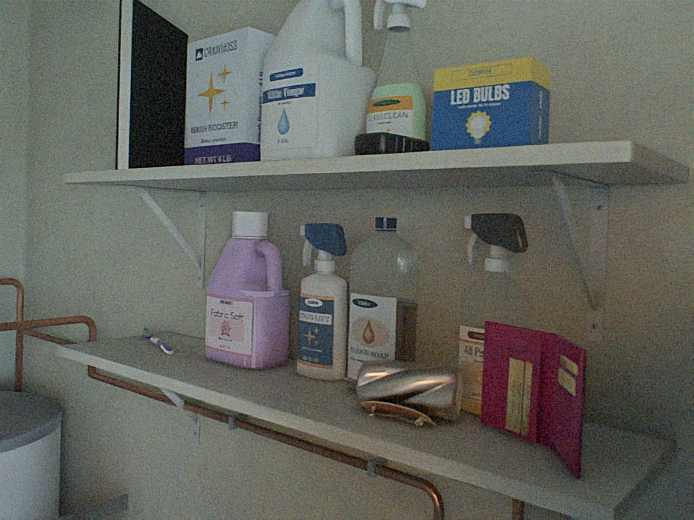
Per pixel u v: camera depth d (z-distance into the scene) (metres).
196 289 1.322
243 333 1.039
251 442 1.214
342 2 0.934
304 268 1.129
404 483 0.951
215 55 1.061
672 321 0.752
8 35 1.765
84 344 1.202
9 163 1.781
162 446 1.396
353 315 0.904
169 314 1.381
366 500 1.039
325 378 0.979
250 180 0.939
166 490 1.386
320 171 0.774
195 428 1.318
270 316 1.042
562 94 0.836
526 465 0.651
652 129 0.767
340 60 0.902
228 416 1.209
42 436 1.332
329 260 1.002
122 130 1.091
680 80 0.748
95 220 1.577
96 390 1.571
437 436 0.734
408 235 0.989
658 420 0.762
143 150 1.130
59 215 1.692
